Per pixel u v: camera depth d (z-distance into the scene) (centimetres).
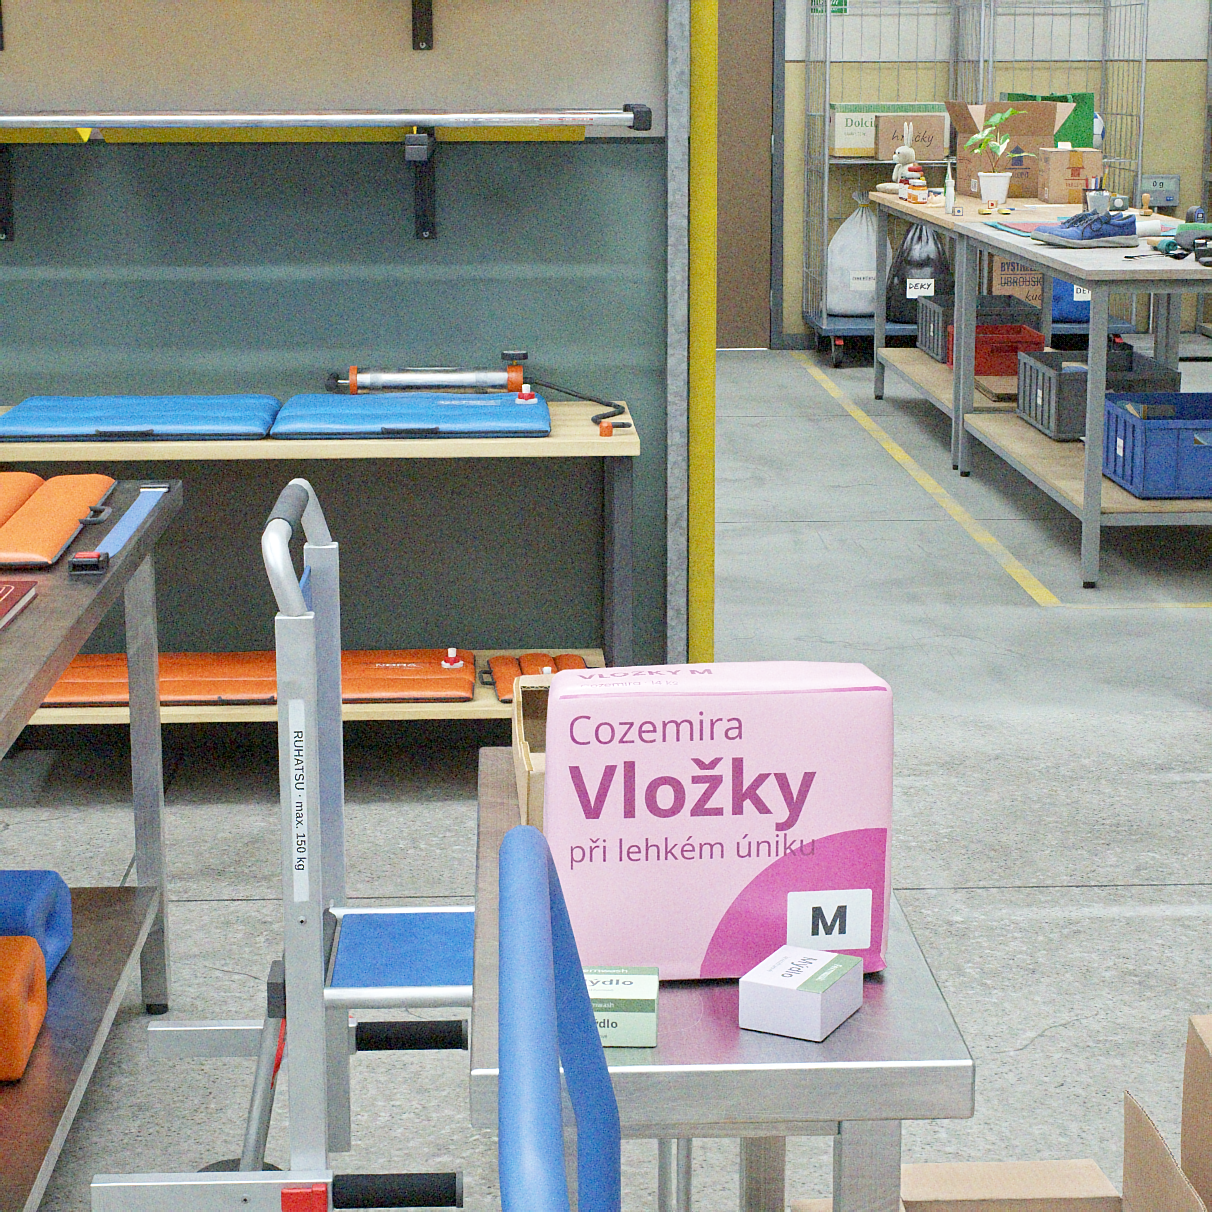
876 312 1072.6
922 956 181.2
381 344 519.4
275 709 481.6
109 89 506.8
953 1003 389.1
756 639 633.9
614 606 479.0
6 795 500.8
